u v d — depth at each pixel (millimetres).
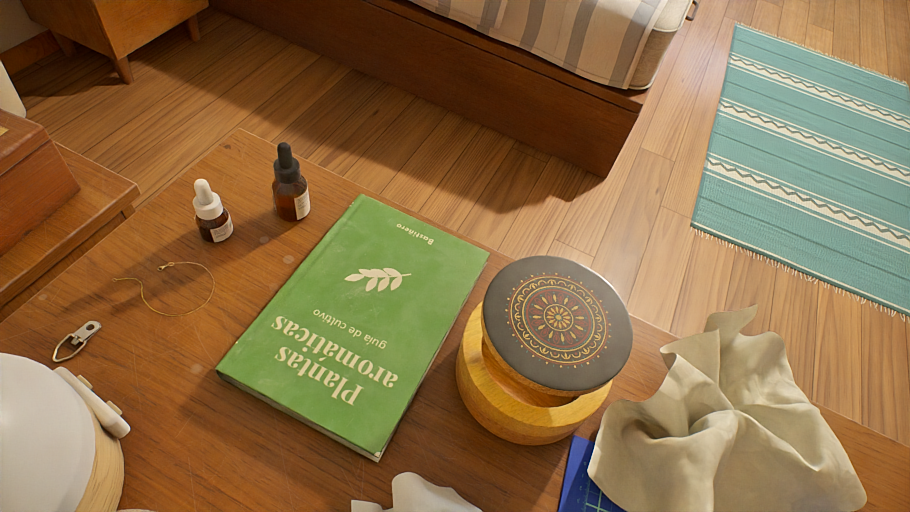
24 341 439
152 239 513
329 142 1918
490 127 2064
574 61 1705
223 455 410
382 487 413
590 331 400
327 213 562
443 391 466
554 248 1779
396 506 365
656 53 1642
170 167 1747
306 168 594
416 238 533
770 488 419
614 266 1770
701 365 484
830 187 2168
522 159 2011
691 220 1942
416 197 1823
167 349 452
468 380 431
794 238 1963
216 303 484
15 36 1856
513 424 417
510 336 387
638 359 512
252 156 593
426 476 422
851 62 2812
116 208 733
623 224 1888
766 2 3084
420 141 1988
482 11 1652
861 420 1563
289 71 2116
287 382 429
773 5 3075
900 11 3276
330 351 450
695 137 2242
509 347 382
